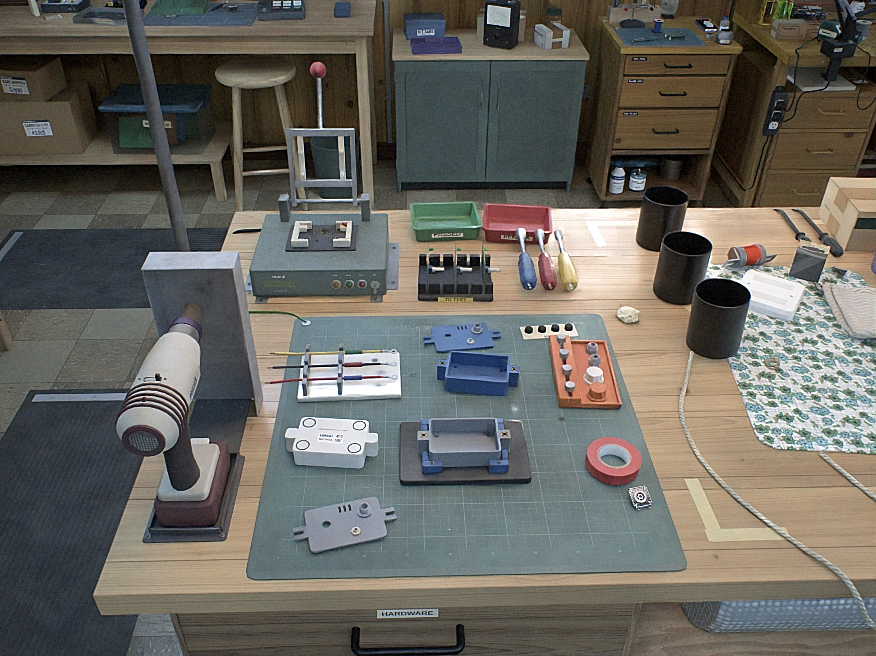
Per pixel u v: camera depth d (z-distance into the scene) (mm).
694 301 1189
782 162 3219
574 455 1041
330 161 3430
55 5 3120
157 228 3350
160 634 1812
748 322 1288
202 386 1111
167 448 808
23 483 2175
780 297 1314
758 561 909
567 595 893
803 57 2898
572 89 3349
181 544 922
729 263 1442
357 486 995
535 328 1269
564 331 1263
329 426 1046
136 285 2985
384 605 894
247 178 3749
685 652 1301
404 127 3430
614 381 1150
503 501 976
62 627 1820
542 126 3444
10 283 2988
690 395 1144
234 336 1060
